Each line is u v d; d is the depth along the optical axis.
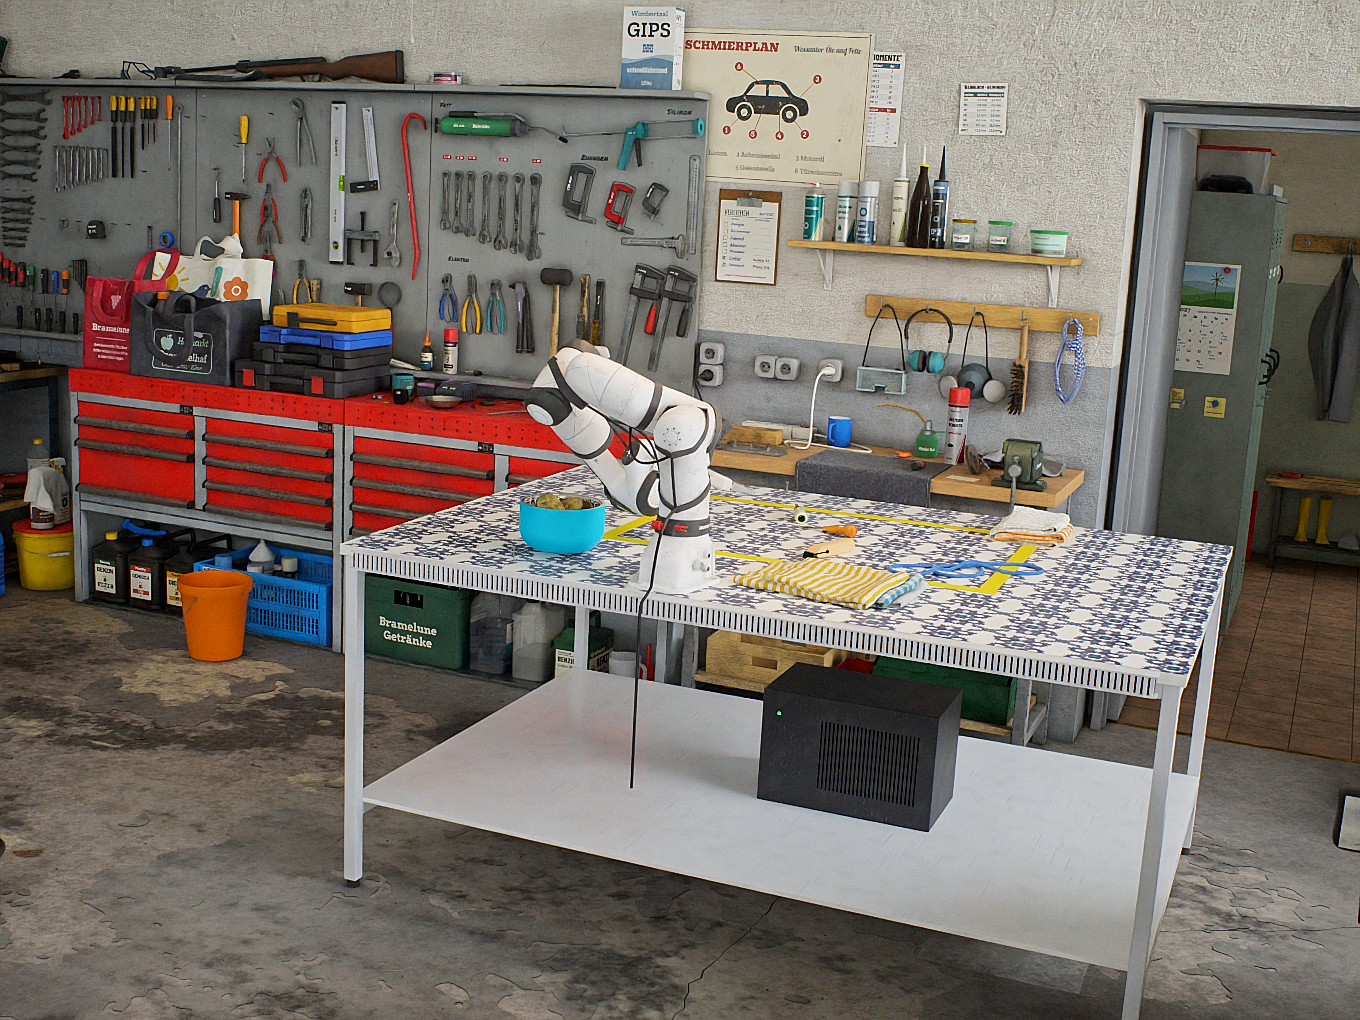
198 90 6.103
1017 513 4.224
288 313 5.647
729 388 5.459
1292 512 8.096
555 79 5.530
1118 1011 3.453
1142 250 5.013
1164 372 5.527
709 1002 3.419
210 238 6.177
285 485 5.715
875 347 5.227
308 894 3.824
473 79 5.658
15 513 6.889
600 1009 3.366
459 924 3.715
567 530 3.656
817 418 5.347
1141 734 5.294
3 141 6.540
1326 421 7.961
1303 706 5.674
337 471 5.614
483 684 5.477
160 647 5.692
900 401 5.223
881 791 3.840
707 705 4.667
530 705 4.586
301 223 5.994
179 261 6.191
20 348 6.613
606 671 5.545
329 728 4.971
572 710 4.562
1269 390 6.821
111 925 3.606
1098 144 4.843
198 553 6.175
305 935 3.617
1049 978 3.592
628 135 5.381
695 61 5.314
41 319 6.608
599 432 3.717
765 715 3.927
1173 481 6.244
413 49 5.734
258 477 5.758
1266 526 8.159
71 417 6.074
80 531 6.149
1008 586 3.624
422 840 4.177
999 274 5.029
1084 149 4.863
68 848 4.000
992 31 4.915
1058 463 4.885
